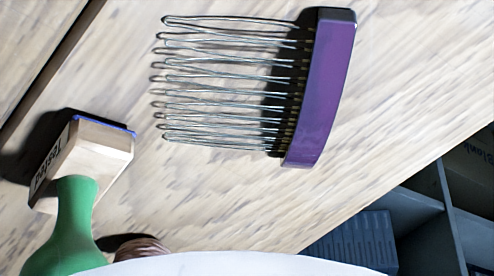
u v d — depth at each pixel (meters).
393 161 0.312
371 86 0.273
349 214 0.344
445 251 1.314
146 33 0.248
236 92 0.260
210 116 0.271
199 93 0.273
